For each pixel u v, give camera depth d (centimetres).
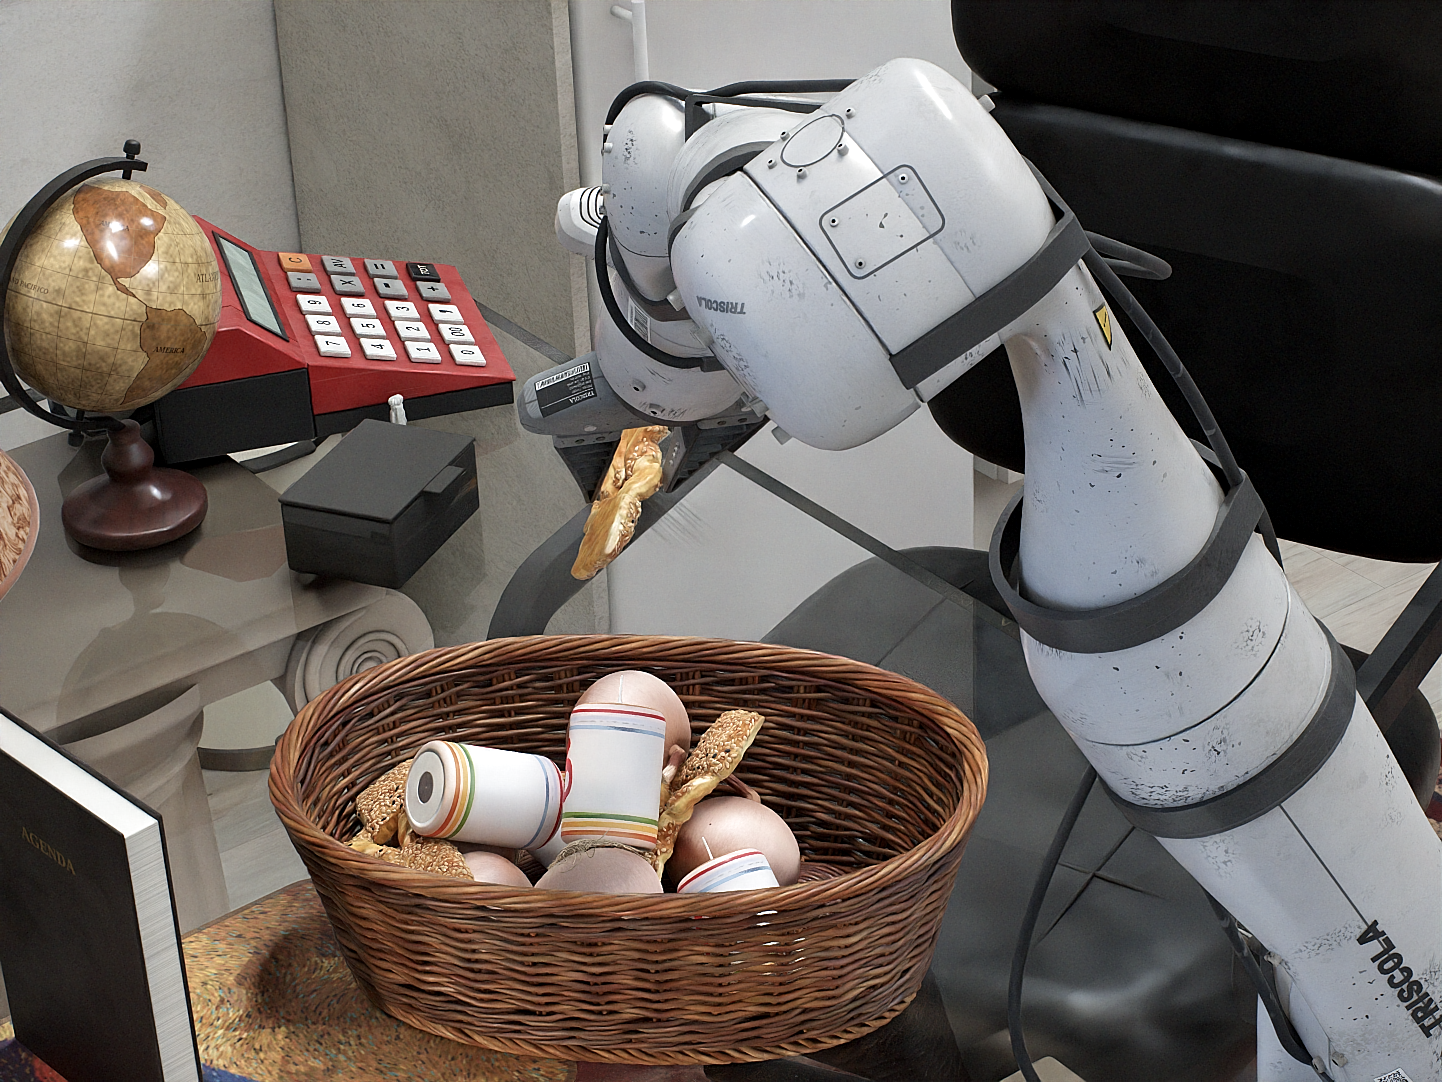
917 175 96.6
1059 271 98.4
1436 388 240.1
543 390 150.6
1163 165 245.6
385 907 167.5
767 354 97.0
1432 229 236.0
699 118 128.7
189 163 336.2
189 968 180.0
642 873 168.4
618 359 143.8
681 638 183.5
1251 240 243.2
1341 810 113.0
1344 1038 119.2
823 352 97.0
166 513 222.1
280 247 346.9
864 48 314.4
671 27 299.3
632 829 171.9
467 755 172.2
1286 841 112.7
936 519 345.8
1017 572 112.2
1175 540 105.3
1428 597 218.3
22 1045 174.7
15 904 168.0
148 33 327.5
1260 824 112.0
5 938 170.7
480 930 165.8
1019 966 121.0
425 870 170.8
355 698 180.6
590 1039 169.7
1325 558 363.0
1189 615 106.2
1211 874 114.6
